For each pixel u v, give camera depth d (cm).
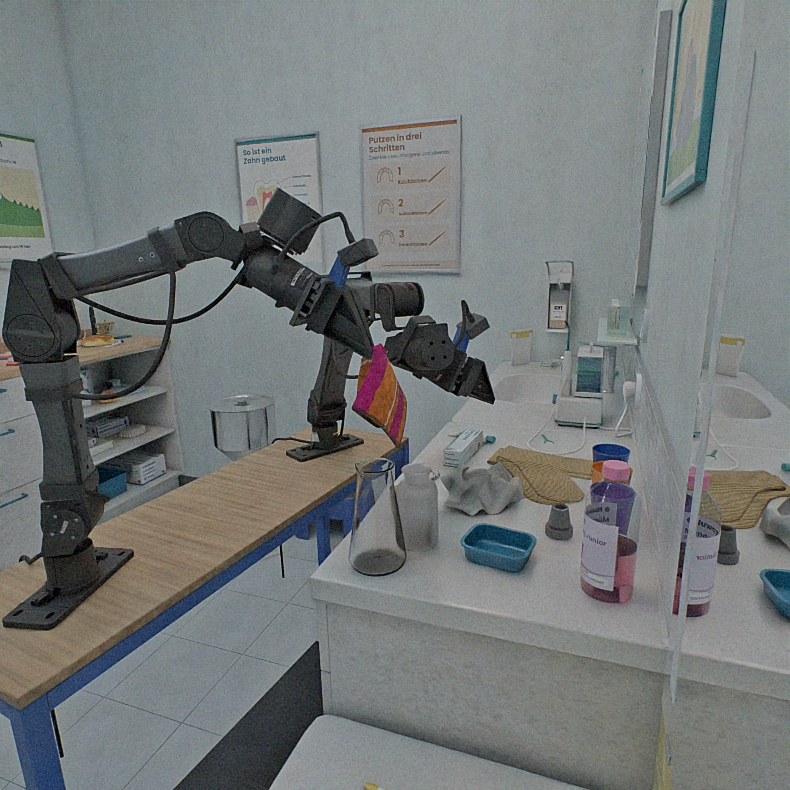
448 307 245.9
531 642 72.8
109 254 69.2
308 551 254.0
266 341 282.8
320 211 254.2
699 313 67.2
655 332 116.6
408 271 246.1
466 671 78.9
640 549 88.5
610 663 71.0
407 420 266.2
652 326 123.9
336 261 72.3
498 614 73.6
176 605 80.1
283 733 128.2
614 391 184.1
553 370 219.3
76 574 78.5
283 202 72.3
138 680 178.8
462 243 237.0
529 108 215.7
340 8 230.9
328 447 133.2
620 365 227.1
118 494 289.6
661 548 78.8
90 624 73.2
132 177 286.6
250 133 258.2
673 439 81.0
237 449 228.9
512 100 217.1
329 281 71.6
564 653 72.9
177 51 260.8
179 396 311.2
